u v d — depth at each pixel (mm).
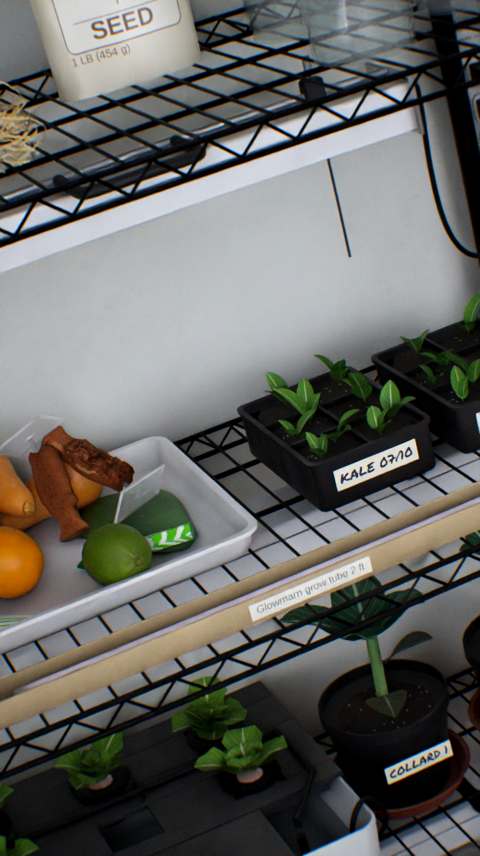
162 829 1796
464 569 2172
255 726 1856
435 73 1950
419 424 1704
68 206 1597
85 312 1882
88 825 1826
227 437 1992
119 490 1768
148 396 1940
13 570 1645
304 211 1942
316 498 1699
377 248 1990
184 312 1926
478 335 1891
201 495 1776
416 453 1716
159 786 1862
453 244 2026
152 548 1682
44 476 1770
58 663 1522
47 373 1887
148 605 1755
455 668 2215
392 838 1977
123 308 1897
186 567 1633
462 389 1733
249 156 1379
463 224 2023
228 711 1916
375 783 1942
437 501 1618
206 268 1919
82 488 1797
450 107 1931
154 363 1931
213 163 1637
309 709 2149
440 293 2039
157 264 1896
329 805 1873
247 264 1936
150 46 1583
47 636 1723
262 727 1919
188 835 1771
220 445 1963
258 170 1656
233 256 1927
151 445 1885
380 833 1848
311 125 1662
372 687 2016
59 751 1480
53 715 2018
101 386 1916
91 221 1610
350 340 2013
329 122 1668
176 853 1747
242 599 1549
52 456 1771
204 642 1527
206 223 1903
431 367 1839
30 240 1593
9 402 1881
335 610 1539
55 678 1501
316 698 2148
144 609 1754
